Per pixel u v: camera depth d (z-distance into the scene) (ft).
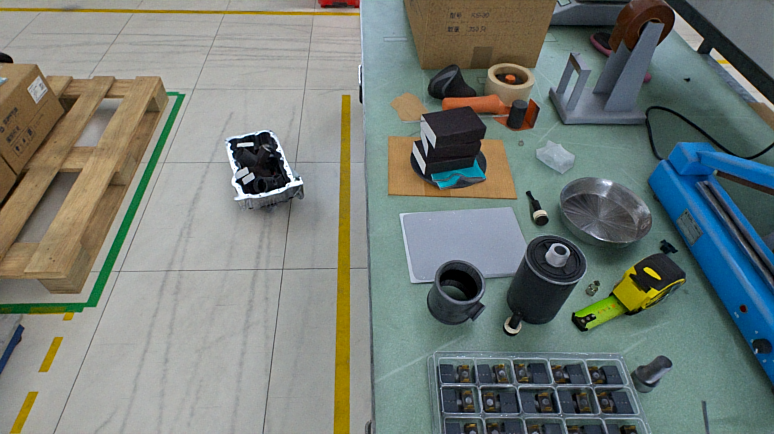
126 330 4.946
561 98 3.294
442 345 2.069
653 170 2.911
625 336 2.128
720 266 2.228
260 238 5.846
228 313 5.121
